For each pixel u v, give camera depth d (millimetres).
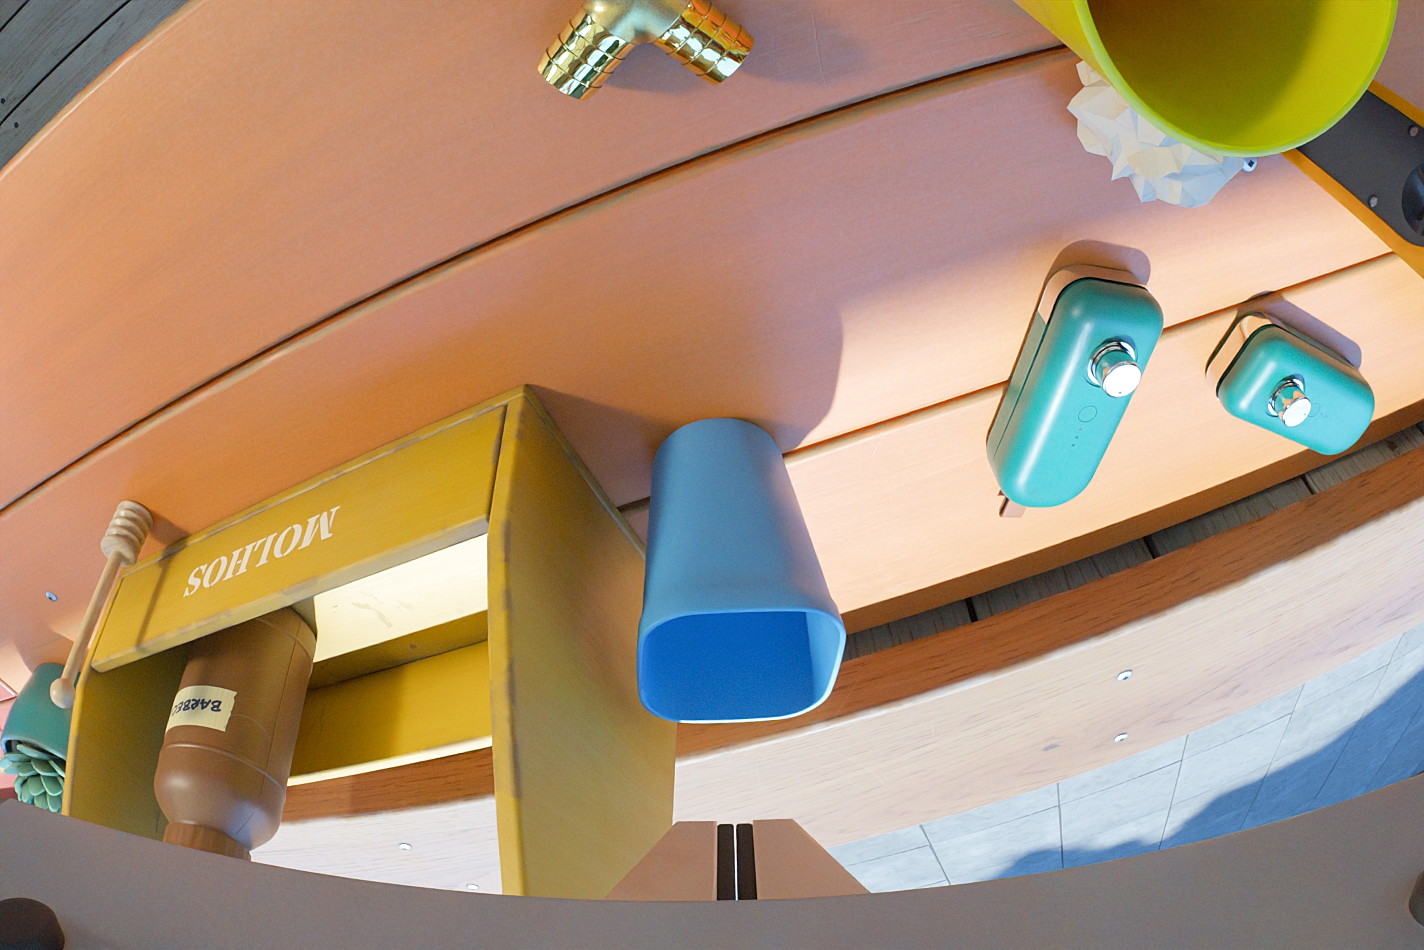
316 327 298
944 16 235
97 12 932
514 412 306
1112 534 400
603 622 307
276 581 297
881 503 373
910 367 325
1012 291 304
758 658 313
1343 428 325
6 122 1007
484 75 240
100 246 257
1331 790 3594
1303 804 3629
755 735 409
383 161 255
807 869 88
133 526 334
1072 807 2960
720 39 220
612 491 357
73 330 279
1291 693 2610
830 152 266
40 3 889
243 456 330
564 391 322
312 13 217
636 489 357
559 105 249
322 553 296
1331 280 305
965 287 302
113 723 324
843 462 355
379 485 311
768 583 263
